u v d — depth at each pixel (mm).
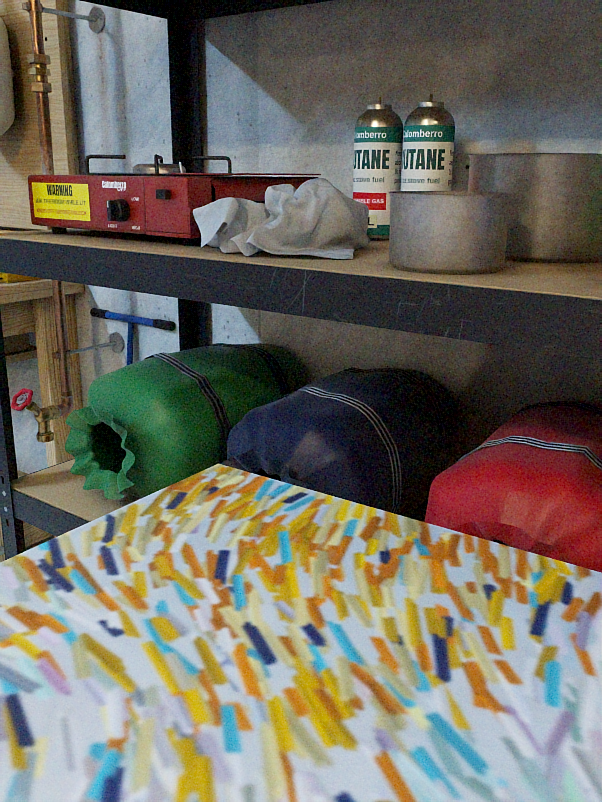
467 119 1124
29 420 2011
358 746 361
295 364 1345
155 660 423
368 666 419
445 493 834
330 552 544
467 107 1120
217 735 367
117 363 1739
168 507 614
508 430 939
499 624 459
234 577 509
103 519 592
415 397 1091
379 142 1054
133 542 556
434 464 1118
